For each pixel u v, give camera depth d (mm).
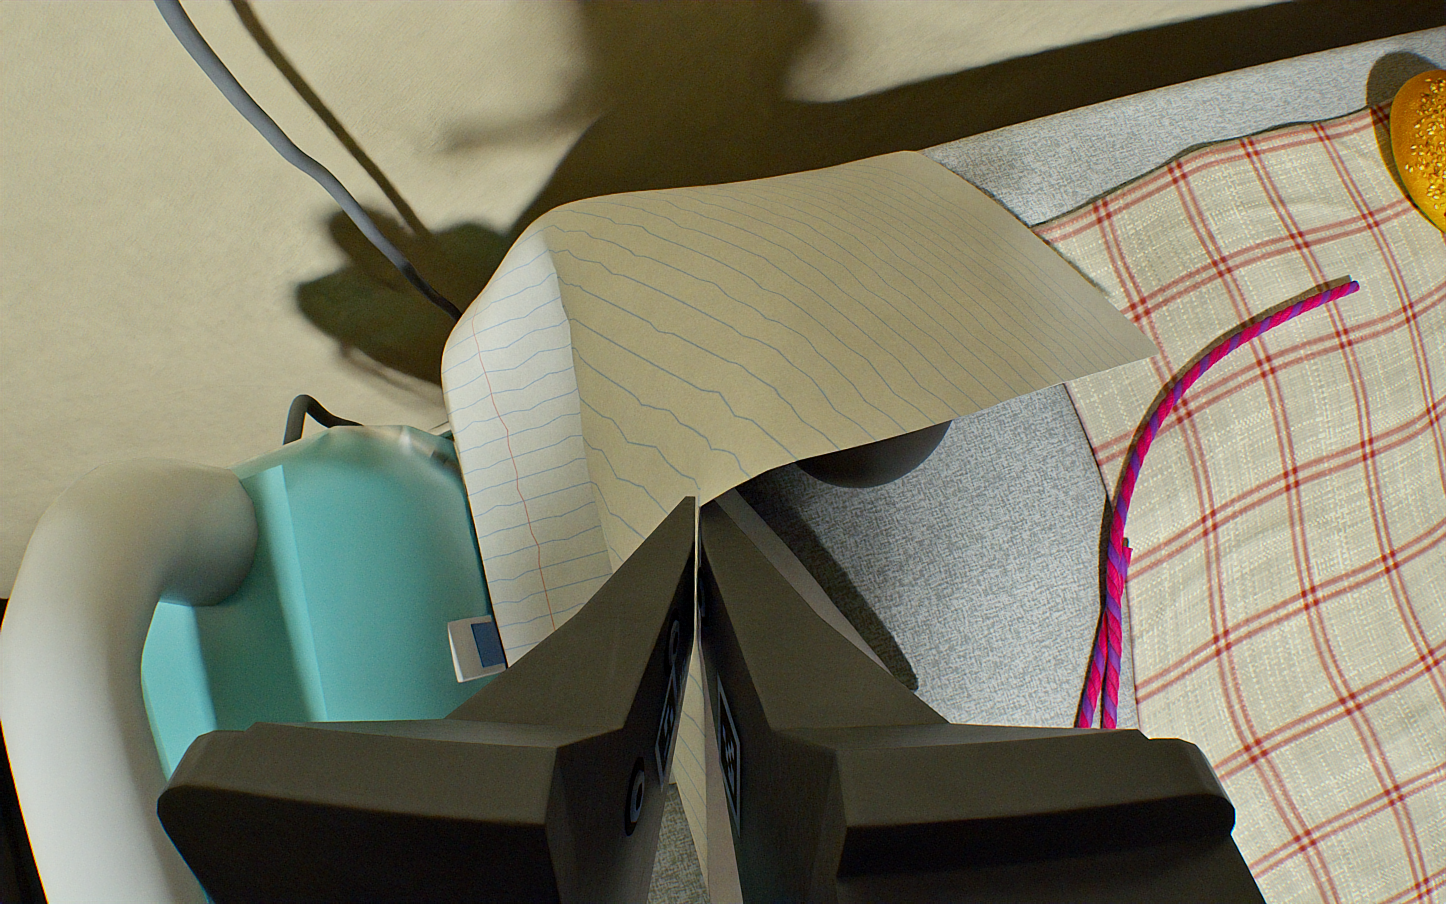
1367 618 213
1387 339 233
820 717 71
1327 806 201
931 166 257
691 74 314
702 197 212
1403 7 396
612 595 94
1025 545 231
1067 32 354
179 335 365
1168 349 240
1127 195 252
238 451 533
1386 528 219
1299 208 247
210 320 363
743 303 160
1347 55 263
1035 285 207
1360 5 384
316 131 272
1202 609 220
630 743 74
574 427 249
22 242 256
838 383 139
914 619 229
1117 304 243
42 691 116
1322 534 221
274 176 286
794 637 85
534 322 251
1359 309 236
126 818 118
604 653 82
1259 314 240
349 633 188
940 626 228
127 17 191
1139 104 263
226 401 453
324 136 276
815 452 121
